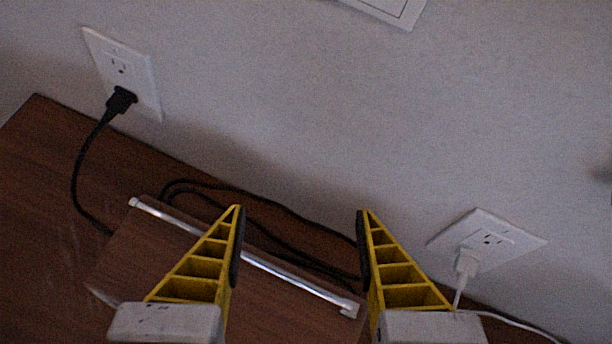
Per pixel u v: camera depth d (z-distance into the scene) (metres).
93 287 0.377
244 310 0.386
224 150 0.516
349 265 0.559
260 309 0.389
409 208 0.451
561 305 0.489
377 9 0.261
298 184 0.510
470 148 0.339
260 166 0.512
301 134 0.420
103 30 0.413
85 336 0.477
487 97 0.291
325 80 0.343
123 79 0.460
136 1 0.358
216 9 0.328
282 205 0.575
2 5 0.451
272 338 0.380
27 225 0.518
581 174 0.314
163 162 0.580
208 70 0.396
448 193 0.401
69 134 0.576
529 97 0.278
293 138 0.432
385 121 0.354
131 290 0.378
